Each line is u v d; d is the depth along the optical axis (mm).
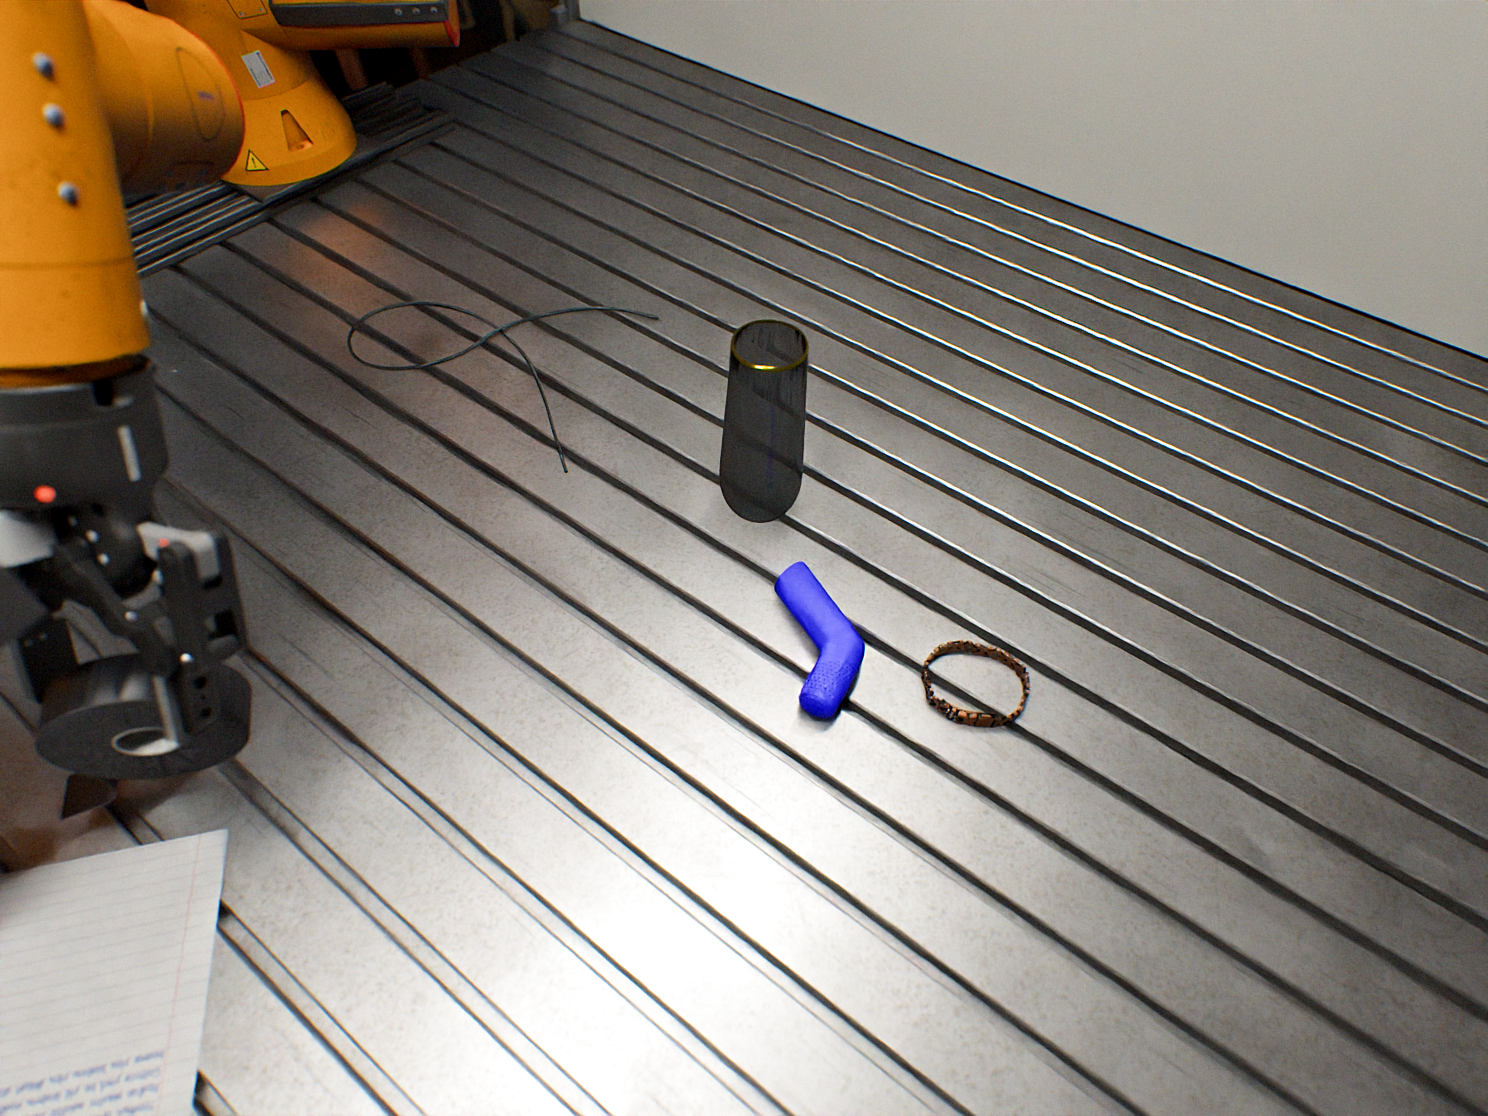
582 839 468
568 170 904
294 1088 392
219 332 716
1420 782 511
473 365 705
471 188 872
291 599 556
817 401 696
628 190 882
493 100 990
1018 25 826
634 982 432
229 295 747
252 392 674
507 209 851
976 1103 401
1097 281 819
